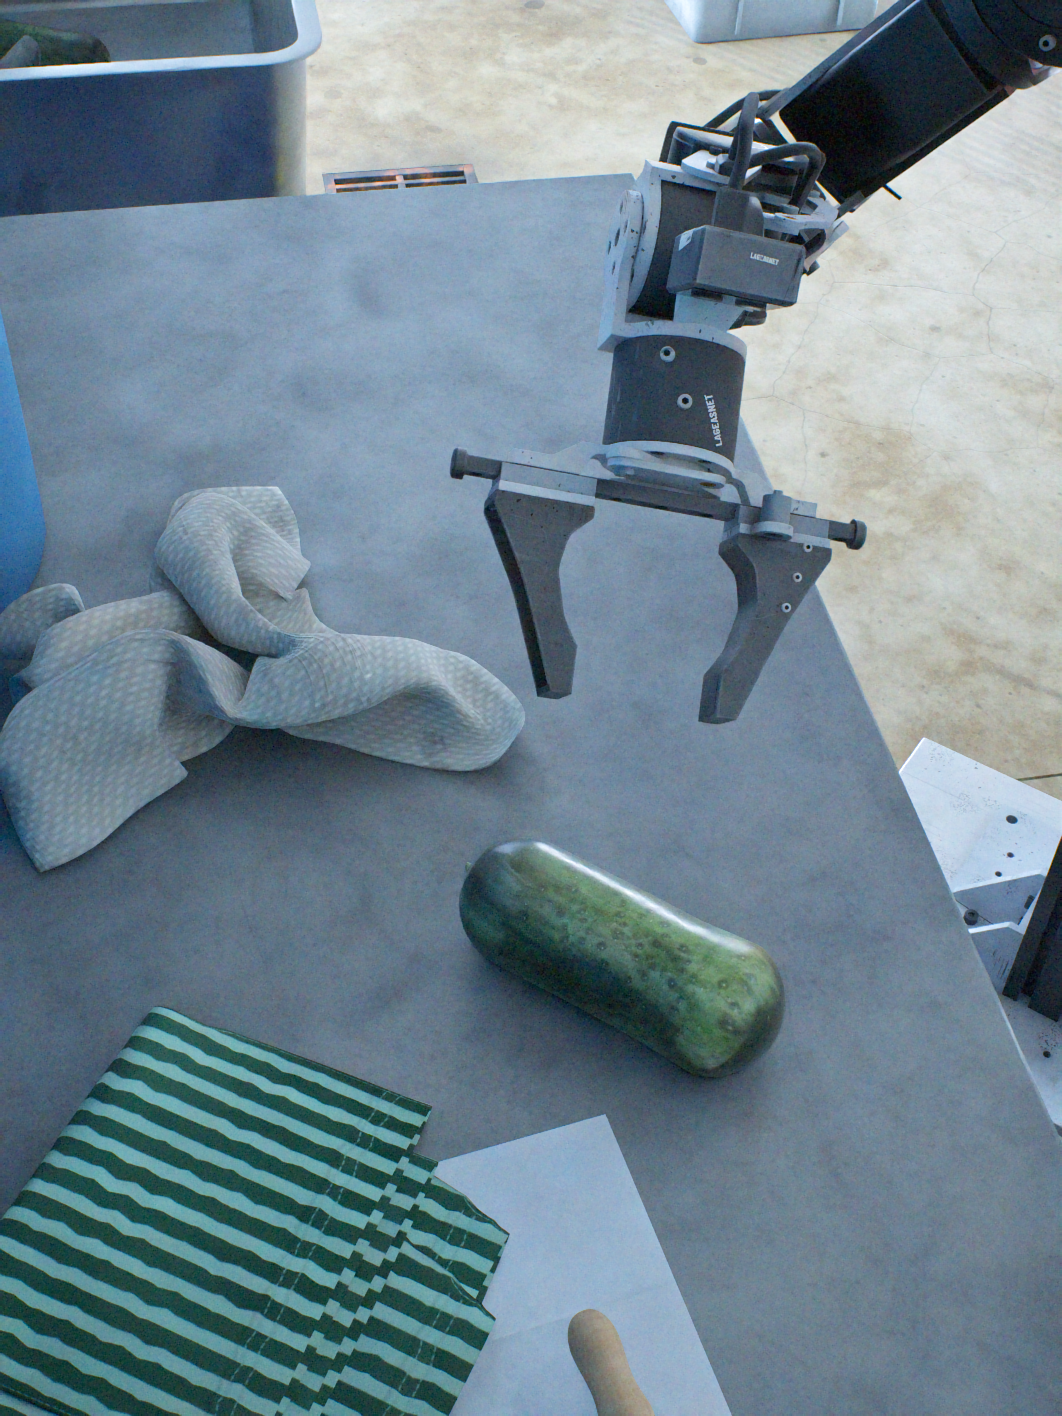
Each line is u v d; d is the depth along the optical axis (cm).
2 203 136.4
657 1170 68.4
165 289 109.5
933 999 74.3
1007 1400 62.4
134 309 107.9
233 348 105.3
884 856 79.6
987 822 135.2
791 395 252.5
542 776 82.4
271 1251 64.6
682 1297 64.8
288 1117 68.7
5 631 83.1
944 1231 66.9
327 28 328.3
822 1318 64.4
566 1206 67.2
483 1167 68.2
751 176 75.9
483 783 81.9
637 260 73.4
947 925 77.0
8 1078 70.3
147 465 97.4
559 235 115.1
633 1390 59.4
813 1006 73.9
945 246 281.6
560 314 108.8
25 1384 60.8
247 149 136.8
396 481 97.1
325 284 110.4
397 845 79.2
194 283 110.0
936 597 223.5
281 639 81.2
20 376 102.8
